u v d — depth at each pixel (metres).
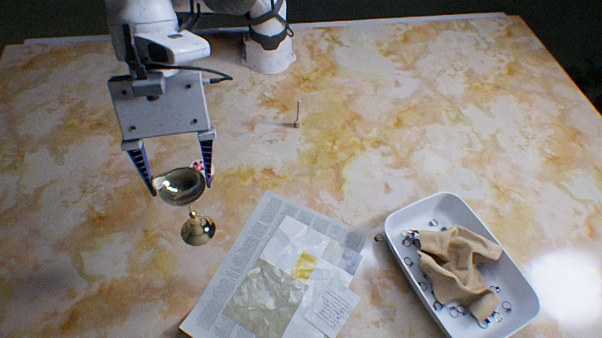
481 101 1.223
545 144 1.138
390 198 0.992
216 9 0.511
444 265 0.884
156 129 0.548
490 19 1.489
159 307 0.800
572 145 1.143
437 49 1.359
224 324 0.790
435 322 0.823
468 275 0.850
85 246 0.863
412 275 0.871
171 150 1.029
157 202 0.938
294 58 1.262
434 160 1.074
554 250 0.941
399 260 0.845
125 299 0.804
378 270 0.880
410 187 1.016
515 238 0.952
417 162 1.065
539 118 1.198
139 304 0.800
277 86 1.196
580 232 0.975
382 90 1.220
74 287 0.811
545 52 1.394
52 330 0.761
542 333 0.826
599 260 0.934
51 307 0.785
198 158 1.020
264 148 1.055
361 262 0.888
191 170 0.620
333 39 1.349
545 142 1.143
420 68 1.294
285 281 0.849
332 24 1.403
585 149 1.138
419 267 0.856
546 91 1.273
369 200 0.984
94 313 0.784
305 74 1.236
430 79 1.266
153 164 1.000
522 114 1.203
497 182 1.046
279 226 0.923
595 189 1.056
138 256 0.858
